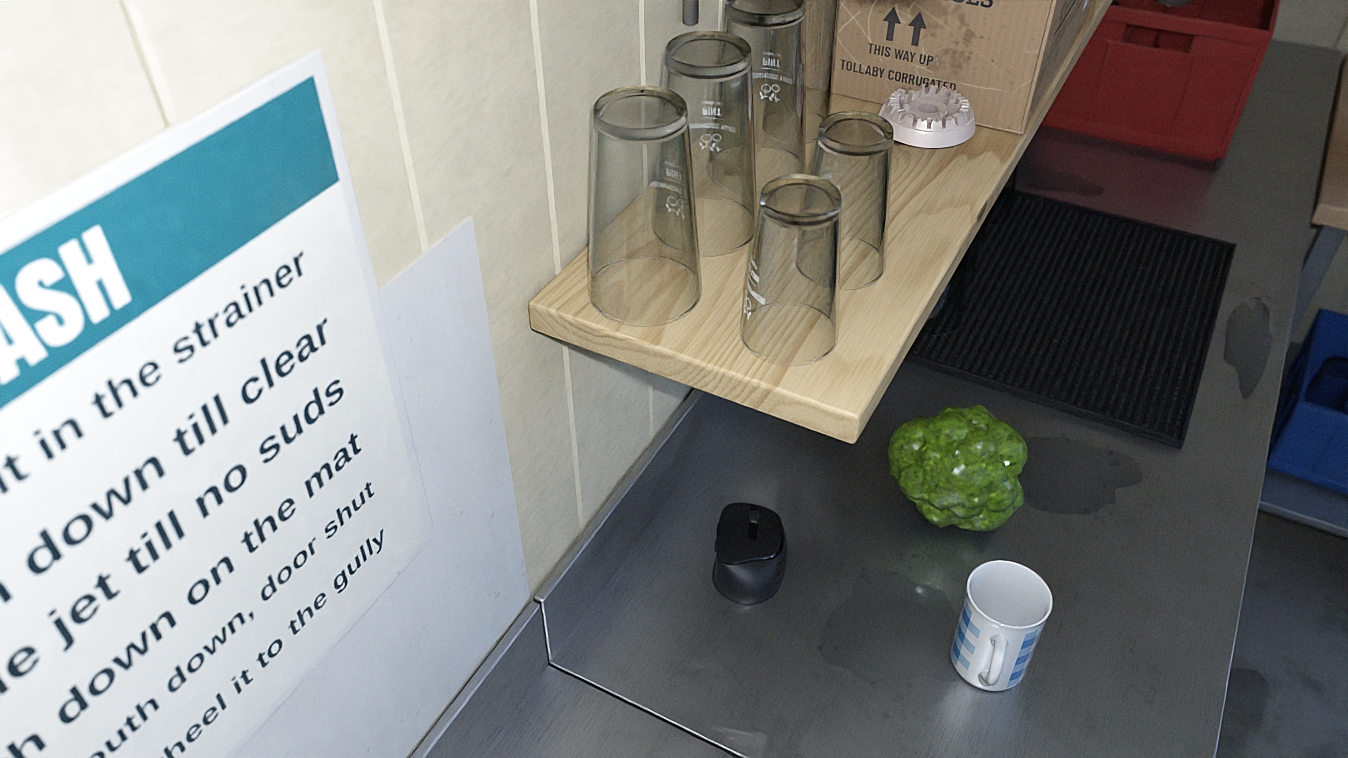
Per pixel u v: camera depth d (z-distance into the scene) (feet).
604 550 3.577
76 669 1.732
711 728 3.300
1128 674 3.445
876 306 2.639
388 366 2.212
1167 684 3.419
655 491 3.841
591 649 3.511
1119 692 3.397
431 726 2.977
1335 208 5.468
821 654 3.495
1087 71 5.778
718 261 2.781
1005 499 3.686
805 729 3.298
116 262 1.553
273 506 2.029
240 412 1.871
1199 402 4.392
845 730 3.295
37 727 1.701
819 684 3.414
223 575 1.968
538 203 2.598
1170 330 4.708
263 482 1.982
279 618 2.156
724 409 4.257
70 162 1.479
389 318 2.199
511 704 3.292
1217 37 5.392
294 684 2.277
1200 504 3.981
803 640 3.537
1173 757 3.235
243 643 2.081
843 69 3.396
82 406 1.580
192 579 1.899
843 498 4.001
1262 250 5.187
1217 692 3.399
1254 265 5.096
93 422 1.607
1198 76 5.549
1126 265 5.069
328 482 2.155
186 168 1.609
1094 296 4.862
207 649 1.994
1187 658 3.490
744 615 3.610
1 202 1.412
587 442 3.304
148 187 1.561
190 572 1.889
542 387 2.921
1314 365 7.528
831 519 3.925
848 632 3.557
